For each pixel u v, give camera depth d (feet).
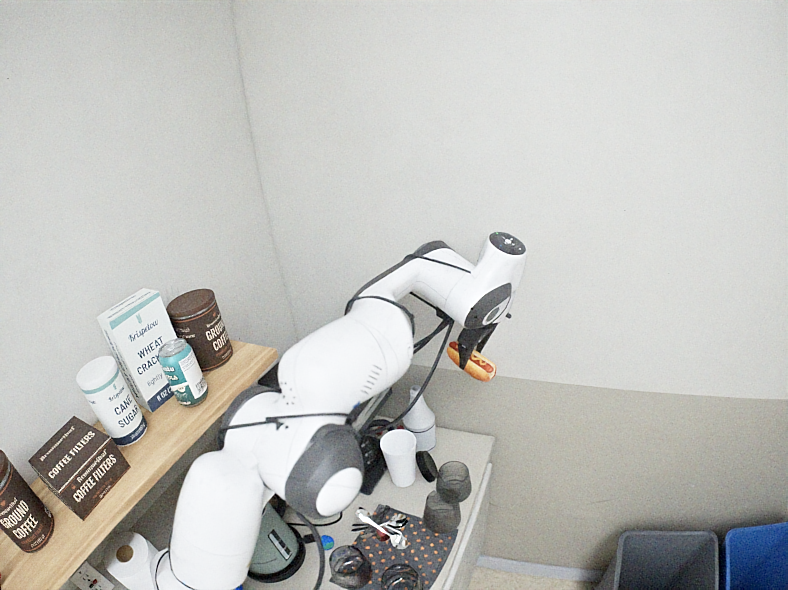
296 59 2.799
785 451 2.404
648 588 3.539
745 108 1.651
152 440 1.973
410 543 2.848
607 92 2.092
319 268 3.678
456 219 2.952
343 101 2.841
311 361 1.511
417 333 3.581
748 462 2.672
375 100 2.748
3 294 1.518
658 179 2.197
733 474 2.805
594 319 2.850
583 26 1.940
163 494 2.622
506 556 4.797
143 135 2.299
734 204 1.987
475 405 3.705
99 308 2.161
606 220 2.489
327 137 3.037
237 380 2.420
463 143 2.661
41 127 1.583
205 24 2.538
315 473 1.346
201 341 2.433
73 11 1.494
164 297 2.657
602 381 3.050
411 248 3.215
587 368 3.058
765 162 1.729
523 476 3.911
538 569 4.625
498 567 4.930
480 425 3.800
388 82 2.645
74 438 1.662
